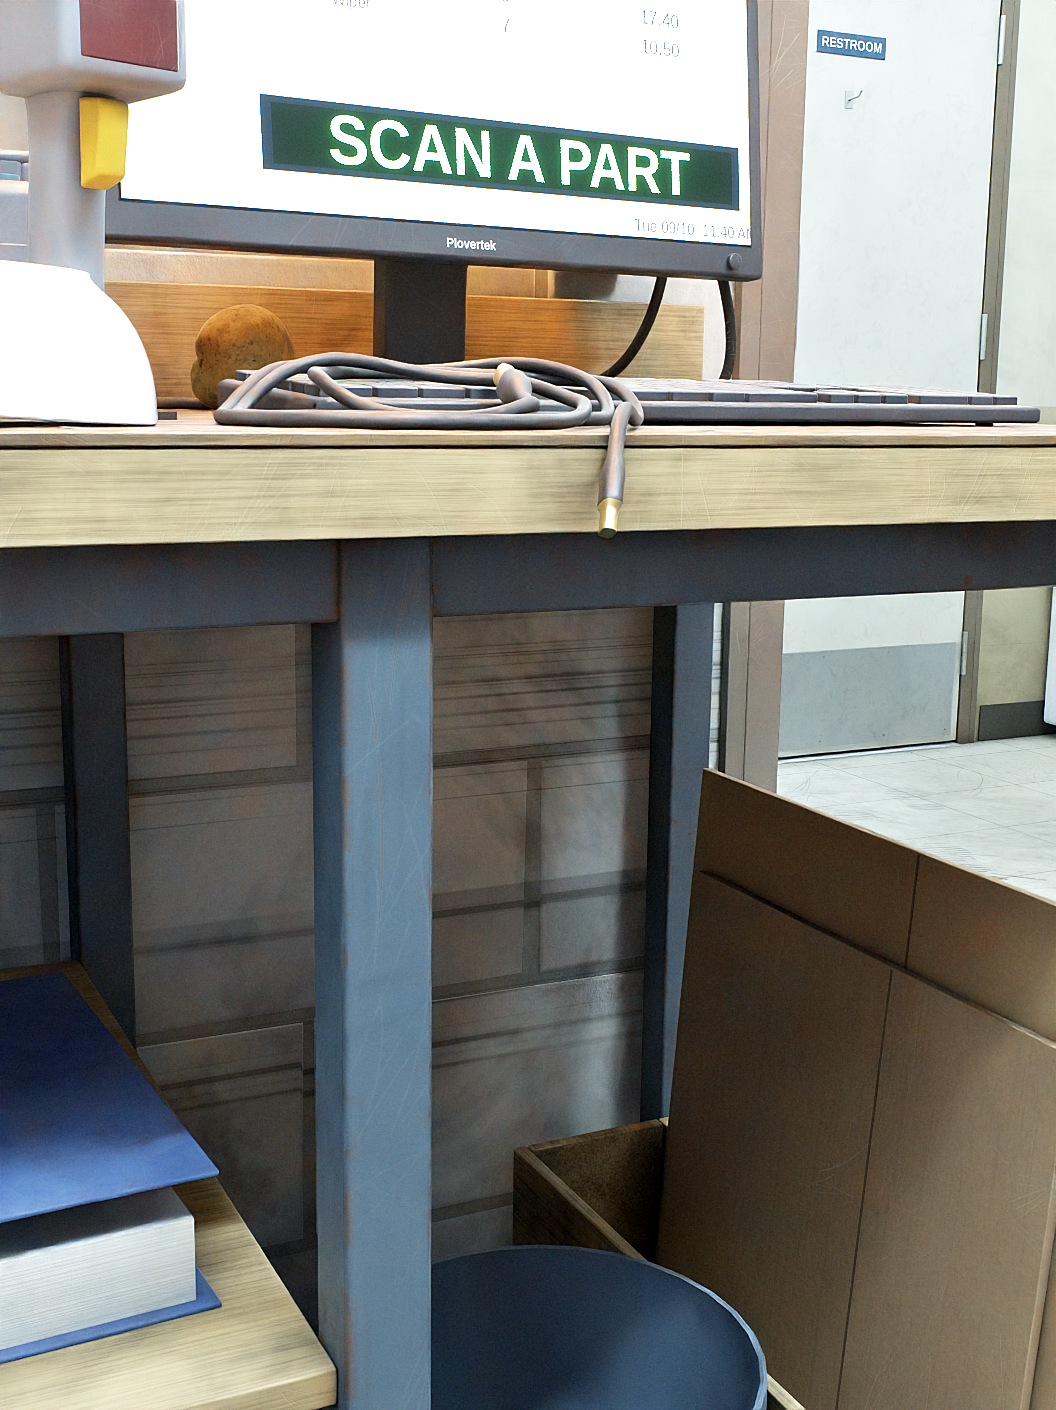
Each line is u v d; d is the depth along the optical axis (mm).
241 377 835
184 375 1214
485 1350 1096
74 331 611
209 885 1314
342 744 660
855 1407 1156
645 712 1464
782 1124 1239
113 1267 742
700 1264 1337
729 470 691
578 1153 1393
